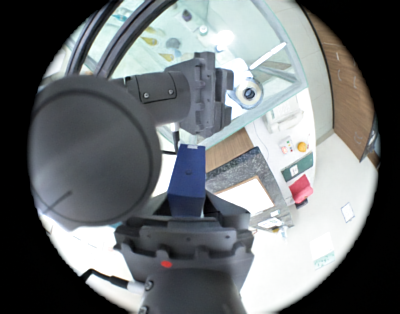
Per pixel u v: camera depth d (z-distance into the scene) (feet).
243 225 0.240
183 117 0.394
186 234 0.168
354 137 2.517
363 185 1.932
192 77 0.311
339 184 3.100
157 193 8.116
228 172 1.038
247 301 2.318
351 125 2.551
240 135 1.182
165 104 0.312
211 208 0.318
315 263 1.947
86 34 0.312
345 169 3.108
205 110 0.345
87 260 4.454
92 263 4.658
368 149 1.854
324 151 4.479
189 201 0.332
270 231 3.428
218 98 0.348
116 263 6.671
